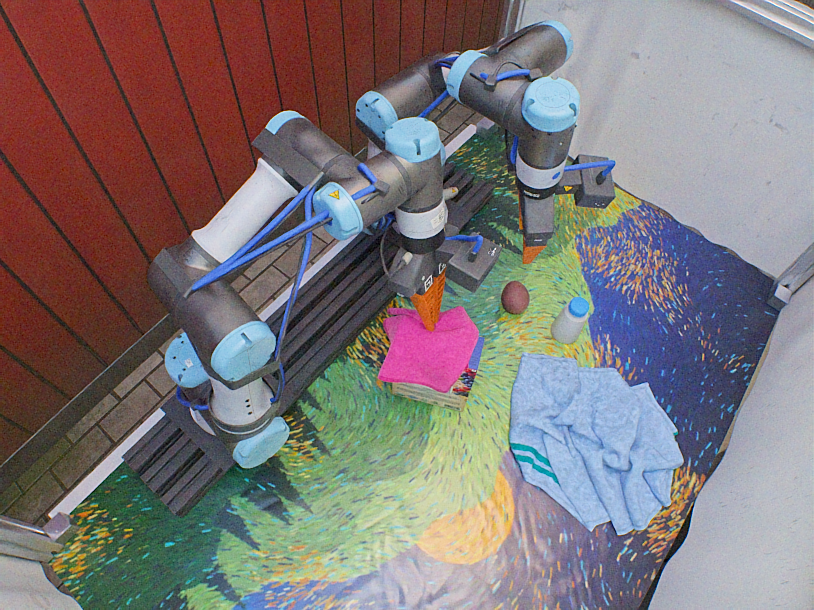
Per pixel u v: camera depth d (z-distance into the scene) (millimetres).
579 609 843
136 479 934
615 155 1287
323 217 569
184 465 923
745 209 1138
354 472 956
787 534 596
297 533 898
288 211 578
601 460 916
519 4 1112
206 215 1681
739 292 1178
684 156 1158
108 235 1404
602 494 910
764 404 931
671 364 1080
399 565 876
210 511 911
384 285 1123
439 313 896
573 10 1091
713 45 950
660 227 1270
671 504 934
